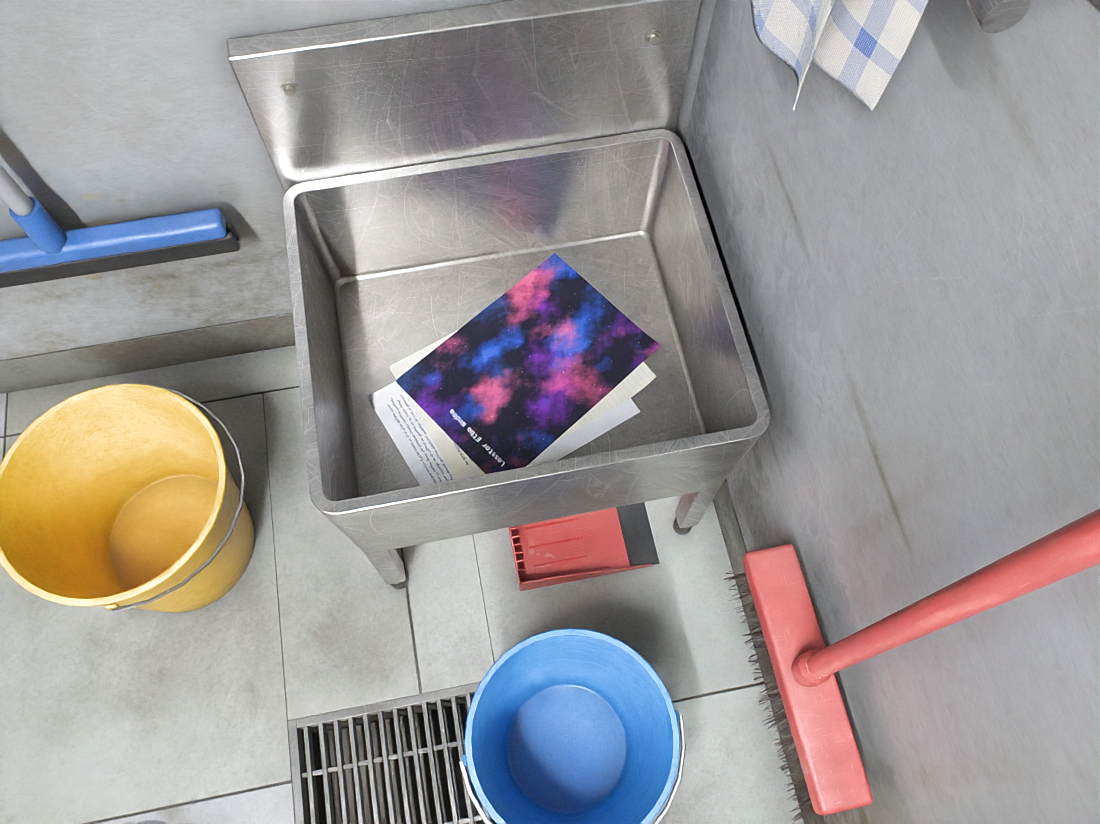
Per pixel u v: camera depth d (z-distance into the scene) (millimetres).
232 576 1279
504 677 1095
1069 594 552
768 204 936
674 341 1207
